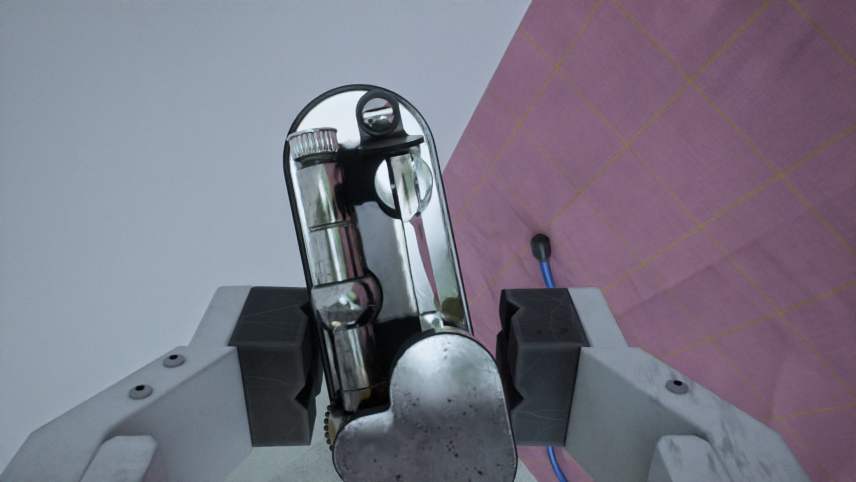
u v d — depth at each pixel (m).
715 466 0.064
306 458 2.234
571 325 0.088
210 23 0.209
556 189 0.462
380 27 0.286
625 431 0.080
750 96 0.307
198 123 0.252
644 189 0.395
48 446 0.065
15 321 0.283
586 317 0.089
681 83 0.333
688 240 0.389
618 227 0.433
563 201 0.464
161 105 0.227
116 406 0.071
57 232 0.248
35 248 0.247
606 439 0.083
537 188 0.479
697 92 0.328
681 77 0.331
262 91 0.264
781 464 0.065
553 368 0.085
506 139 0.476
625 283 0.460
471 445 0.080
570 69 0.388
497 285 0.614
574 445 0.090
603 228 0.445
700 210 0.369
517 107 0.446
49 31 0.170
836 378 0.359
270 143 0.307
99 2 0.173
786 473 0.064
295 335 0.085
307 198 0.083
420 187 0.079
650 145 0.372
